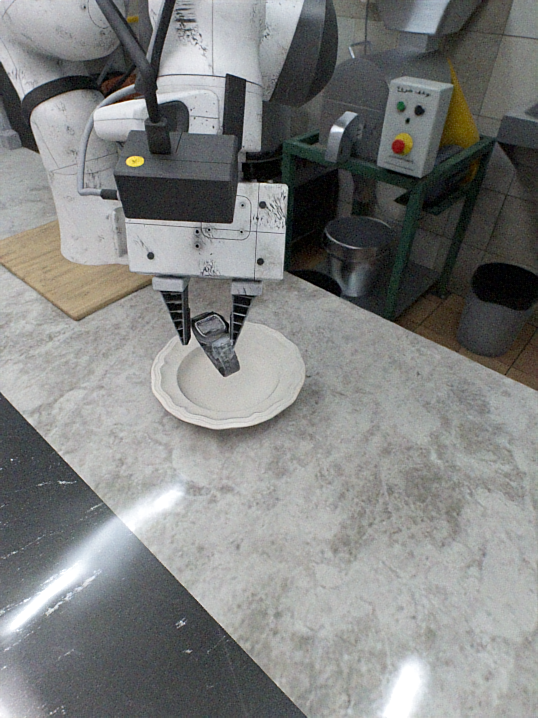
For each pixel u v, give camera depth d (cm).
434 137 126.4
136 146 26.3
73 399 53.6
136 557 39.9
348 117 142.7
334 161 145.7
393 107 127.0
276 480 45.9
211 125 33.2
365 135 145.9
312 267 231.6
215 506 43.7
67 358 58.7
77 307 65.2
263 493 44.8
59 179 66.0
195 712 32.0
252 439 49.6
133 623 36.1
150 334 62.5
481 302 170.0
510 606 37.5
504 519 43.1
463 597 37.9
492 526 42.6
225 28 31.7
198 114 32.6
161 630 35.7
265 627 36.1
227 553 40.4
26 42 55.5
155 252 39.3
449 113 168.4
